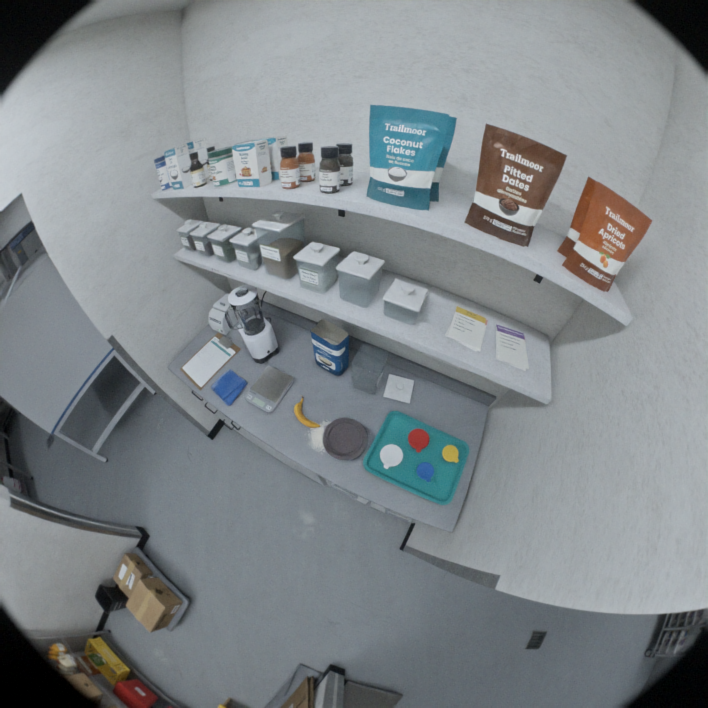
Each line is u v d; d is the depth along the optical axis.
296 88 0.477
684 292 0.176
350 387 1.178
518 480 0.600
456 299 0.810
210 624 0.846
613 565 0.148
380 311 0.750
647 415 0.232
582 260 0.336
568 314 0.646
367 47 0.329
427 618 1.047
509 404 0.946
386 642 0.928
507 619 0.945
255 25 0.276
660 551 0.083
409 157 0.371
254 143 0.441
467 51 0.262
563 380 0.587
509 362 0.646
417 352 1.135
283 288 0.799
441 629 0.975
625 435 0.273
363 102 0.472
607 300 0.333
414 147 0.356
